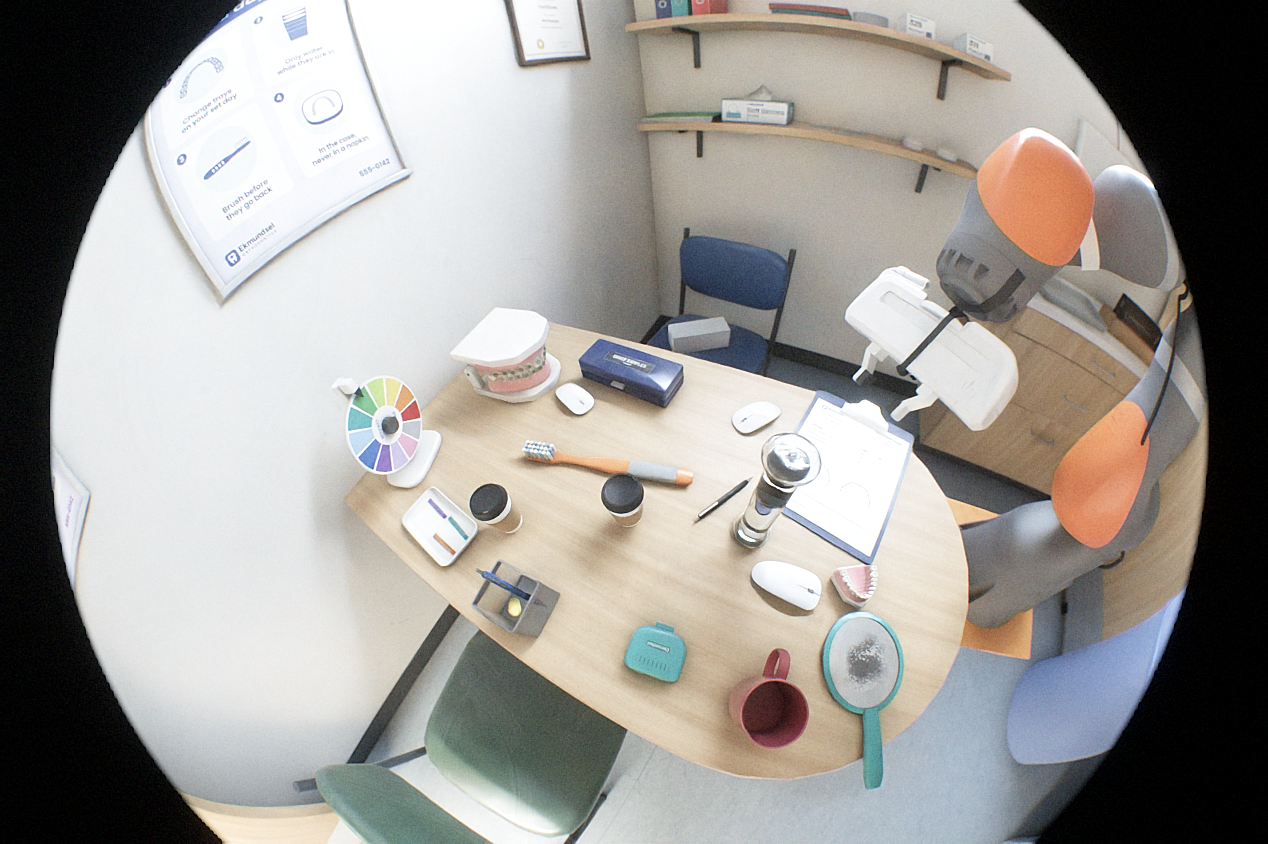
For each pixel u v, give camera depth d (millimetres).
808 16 515
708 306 1800
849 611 434
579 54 741
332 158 407
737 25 667
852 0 489
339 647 714
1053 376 705
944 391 248
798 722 309
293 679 575
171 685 237
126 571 200
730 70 887
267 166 314
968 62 368
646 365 718
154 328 240
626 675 428
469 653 675
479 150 667
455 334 828
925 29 372
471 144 642
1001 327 791
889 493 529
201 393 349
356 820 239
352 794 288
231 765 315
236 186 283
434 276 714
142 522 251
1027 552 355
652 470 603
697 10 624
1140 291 403
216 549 404
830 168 1008
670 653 417
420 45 409
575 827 447
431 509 624
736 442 641
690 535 544
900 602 424
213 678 358
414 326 716
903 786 617
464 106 575
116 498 196
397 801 346
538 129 779
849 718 345
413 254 646
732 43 801
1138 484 151
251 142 266
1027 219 158
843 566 476
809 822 630
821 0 541
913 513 504
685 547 532
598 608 490
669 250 1645
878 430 606
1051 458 872
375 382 563
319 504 617
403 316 682
